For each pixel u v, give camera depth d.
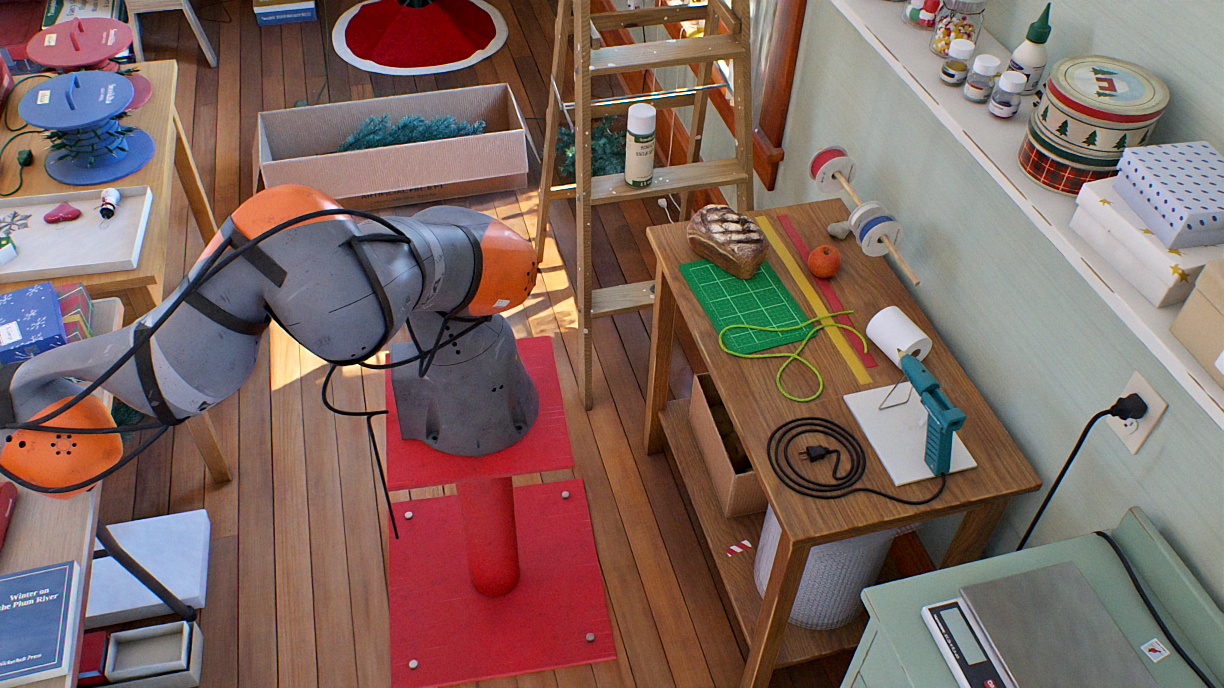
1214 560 1.298
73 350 1.134
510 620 2.156
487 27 4.100
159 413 1.128
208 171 3.337
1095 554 1.397
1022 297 1.606
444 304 1.391
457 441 1.703
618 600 2.211
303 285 1.076
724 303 1.868
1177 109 1.230
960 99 1.420
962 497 1.560
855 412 1.672
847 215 2.077
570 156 3.354
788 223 2.052
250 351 1.155
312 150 3.328
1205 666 1.278
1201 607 1.270
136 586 2.148
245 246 1.066
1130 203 1.134
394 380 1.656
